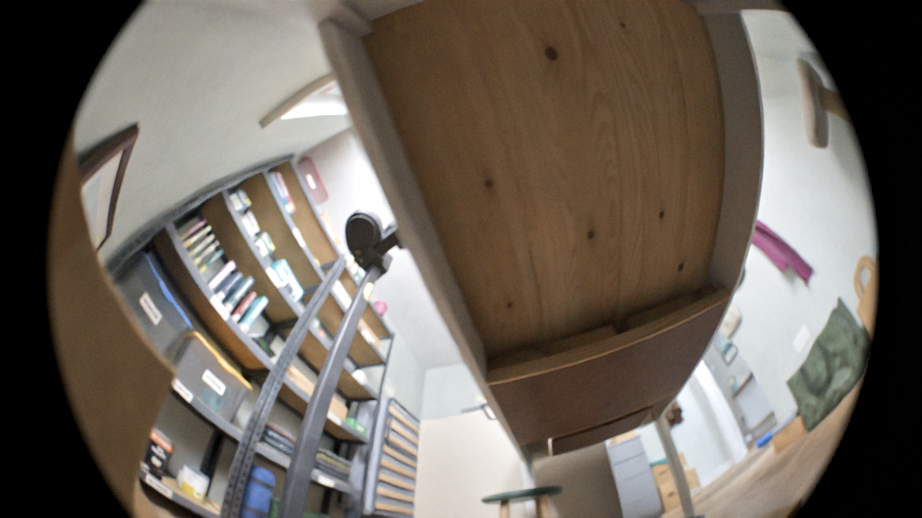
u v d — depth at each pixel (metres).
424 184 0.361
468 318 0.470
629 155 0.328
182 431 0.419
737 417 1.657
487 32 0.239
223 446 0.578
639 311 0.516
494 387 0.476
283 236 1.252
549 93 0.286
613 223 0.395
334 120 1.114
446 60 0.263
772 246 0.616
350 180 1.888
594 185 0.359
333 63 0.182
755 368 0.768
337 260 1.579
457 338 0.391
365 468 1.117
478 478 0.994
